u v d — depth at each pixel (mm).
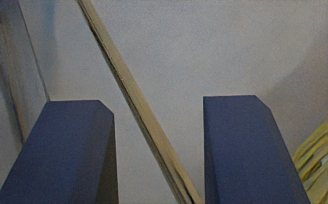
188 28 293
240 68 306
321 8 307
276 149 84
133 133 302
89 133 91
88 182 79
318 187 238
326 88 322
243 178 76
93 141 90
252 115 96
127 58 289
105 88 291
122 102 295
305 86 319
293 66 313
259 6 299
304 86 318
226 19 296
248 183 75
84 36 281
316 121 327
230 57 303
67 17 276
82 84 288
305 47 312
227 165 80
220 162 81
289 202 71
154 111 301
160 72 296
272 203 70
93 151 87
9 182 77
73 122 95
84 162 83
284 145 90
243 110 98
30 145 87
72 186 76
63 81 285
